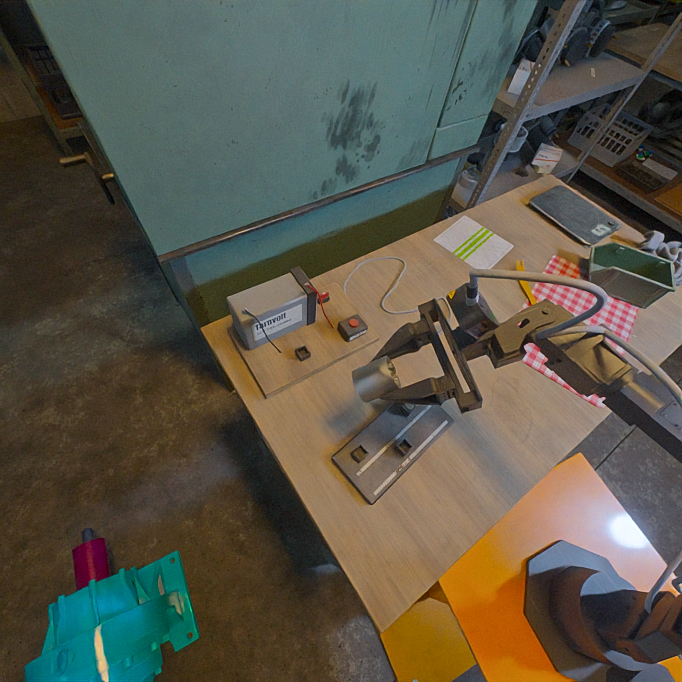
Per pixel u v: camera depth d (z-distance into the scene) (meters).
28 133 2.381
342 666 1.096
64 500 1.262
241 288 1.054
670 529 1.410
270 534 1.267
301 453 0.564
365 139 0.885
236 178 0.759
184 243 0.807
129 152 0.603
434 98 0.916
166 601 1.032
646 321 0.791
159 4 0.487
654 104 2.820
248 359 0.624
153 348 1.616
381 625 0.458
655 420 0.324
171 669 1.056
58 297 1.713
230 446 1.417
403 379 0.653
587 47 1.373
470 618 0.569
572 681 0.539
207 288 0.971
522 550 0.629
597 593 0.533
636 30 2.247
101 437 1.388
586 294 0.815
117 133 0.572
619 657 0.494
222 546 1.234
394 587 0.481
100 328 1.645
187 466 1.362
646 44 2.114
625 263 0.832
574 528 0.657
